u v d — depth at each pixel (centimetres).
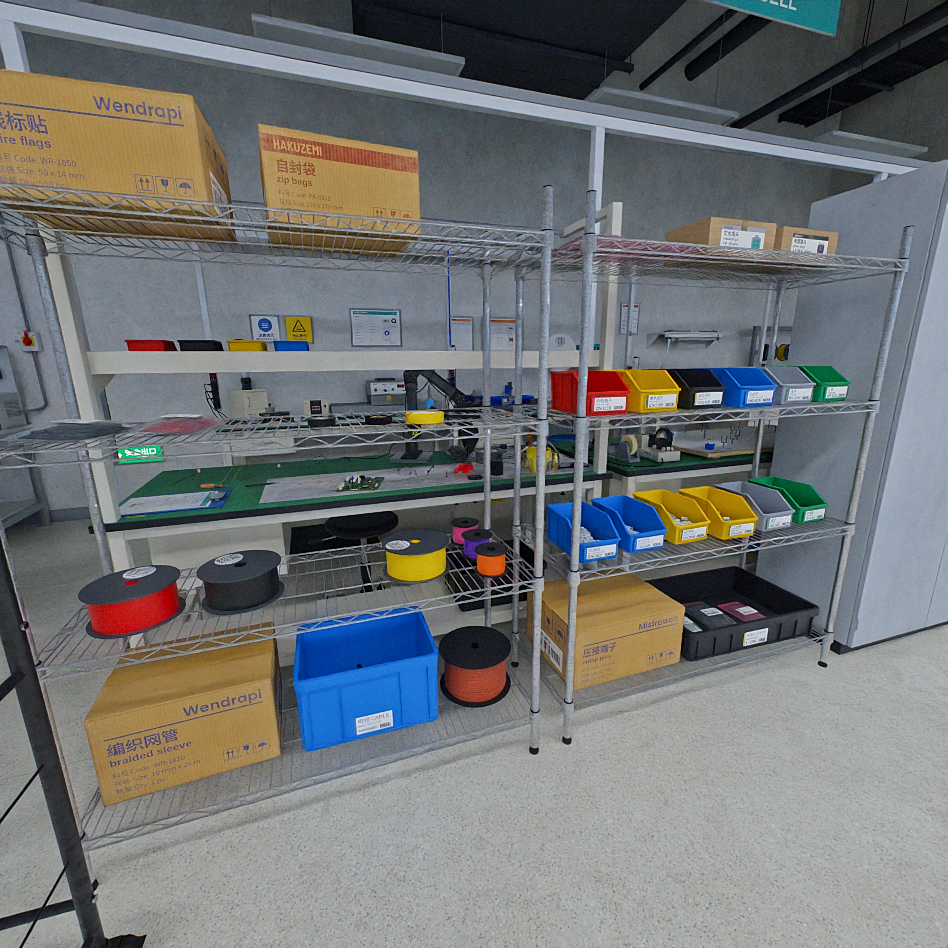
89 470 126.8
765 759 144.6
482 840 121.0
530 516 263.5
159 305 361.2
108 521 138.1
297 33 264.6
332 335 405.9
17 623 75.9
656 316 507.6
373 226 103.7
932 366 165.9
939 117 449.1
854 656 193.7
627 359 469.3
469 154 409.3
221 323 377.1
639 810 128.6
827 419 189.3
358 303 406.9
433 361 161.8
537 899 107.9
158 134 89.5
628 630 154.8
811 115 494.8
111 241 343.5
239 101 349.5
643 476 201.9
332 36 265.3
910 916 104.8
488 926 103.0
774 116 499.3
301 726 130.3
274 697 127.7
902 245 150.8
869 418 163.6
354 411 392.4
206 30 140.9
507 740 152.4
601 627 150.4
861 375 176.5
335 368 152.0
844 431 183.7
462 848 119.1
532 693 142.2
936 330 162.3
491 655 148.9
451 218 416.2
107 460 92.1
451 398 216.6
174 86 335.8
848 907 106.3
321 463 216.4
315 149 100.8
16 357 341.0
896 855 117.2
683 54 395.5
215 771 123.4
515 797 132.7
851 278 167.1
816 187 537.8
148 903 108.5
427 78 162.4
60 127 85.5
